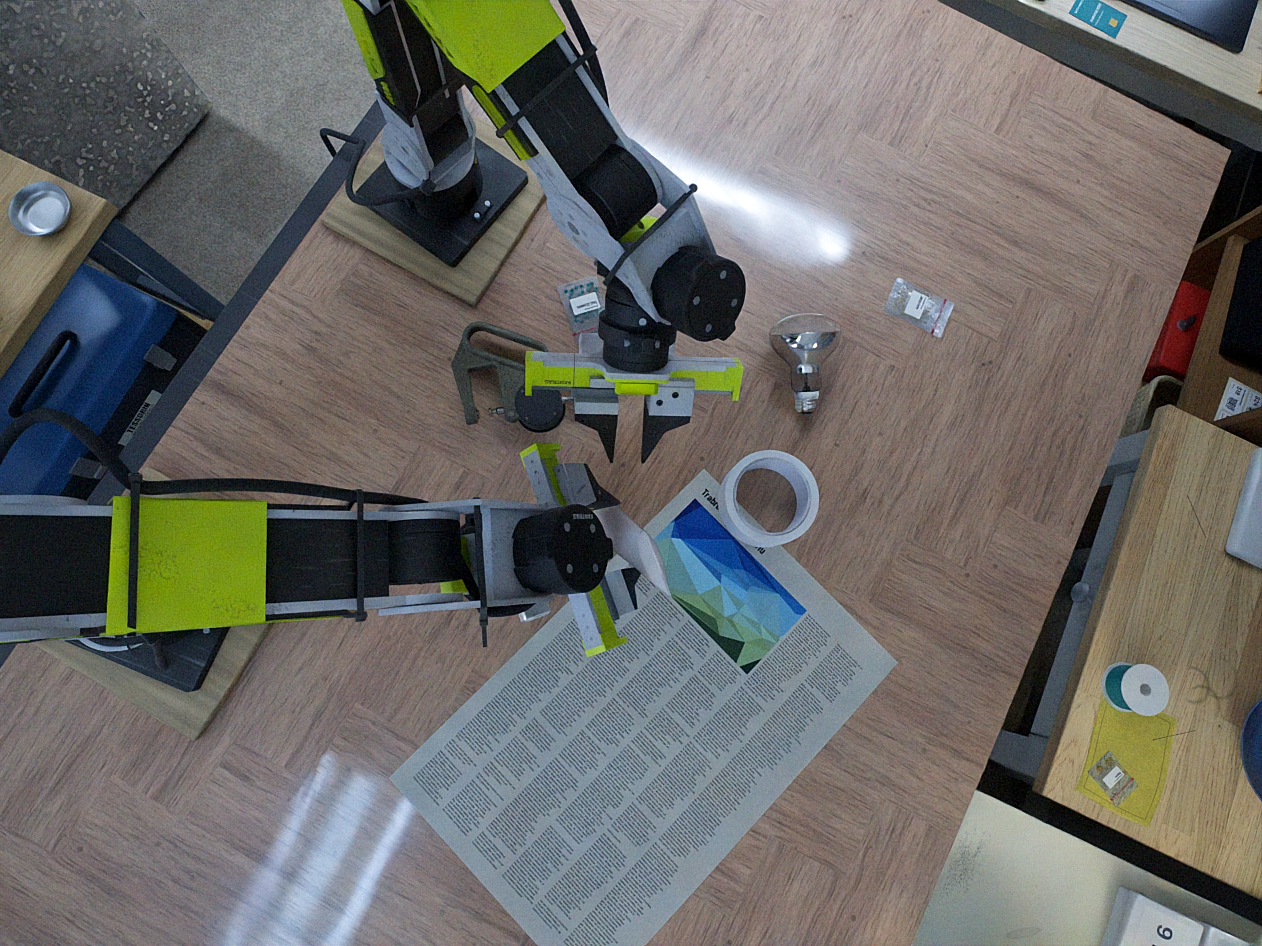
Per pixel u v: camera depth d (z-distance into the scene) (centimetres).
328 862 71.7
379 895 71.4
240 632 74.3
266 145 185.0
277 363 81.6
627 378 60.4
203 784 72.5
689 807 74.5
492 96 46.4
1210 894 112.4
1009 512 82.5
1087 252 89.8
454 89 65.5
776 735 76.3
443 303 84.0
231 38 190.7
